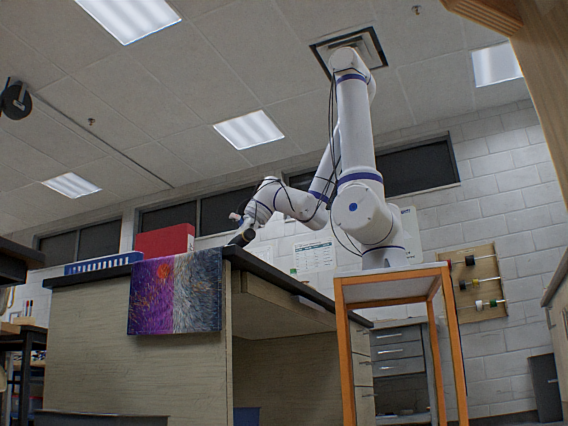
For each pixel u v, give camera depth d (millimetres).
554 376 3098
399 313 4090
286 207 1727
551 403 3044
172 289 1261
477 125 4397
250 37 3505
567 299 2361
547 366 3145
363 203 1511
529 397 3359
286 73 3913
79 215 6341
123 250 5745
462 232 4107
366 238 1570
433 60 3781
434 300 3998
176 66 3765
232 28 3408
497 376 3534
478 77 3977
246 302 1464
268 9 3248
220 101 4233
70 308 1440
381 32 3475
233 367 2279
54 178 5400
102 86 3930
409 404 3757
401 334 3344
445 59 3767
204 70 3832
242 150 5036
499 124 4301
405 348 3294
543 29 332
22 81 3763
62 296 1474
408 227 4339
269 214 1779
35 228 6690
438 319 3900
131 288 1325
